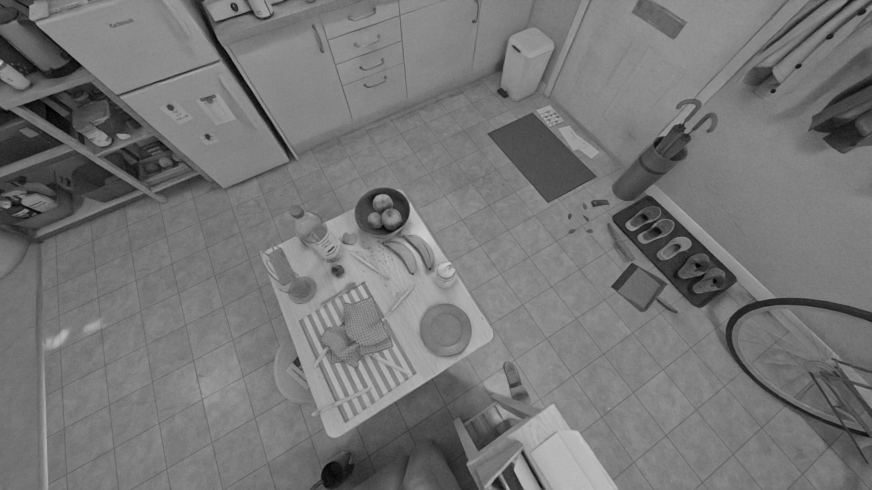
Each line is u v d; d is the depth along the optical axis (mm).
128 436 1466
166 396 1539
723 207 1656
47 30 1074
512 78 2274
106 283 1801
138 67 1290
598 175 2094
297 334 949
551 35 2110
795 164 1317
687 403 1498
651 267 1804
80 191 1885
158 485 1382
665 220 1877
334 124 2079
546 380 1551
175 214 2001
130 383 1567
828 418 1313
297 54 1590
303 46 1573
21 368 1603
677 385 1533
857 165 1160
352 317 932
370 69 1835
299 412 1503
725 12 1287
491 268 1814
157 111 1461
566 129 2275
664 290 1744
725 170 1565
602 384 1540
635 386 1534
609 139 2094
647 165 1714
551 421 790
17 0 1317
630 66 1741
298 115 1883
